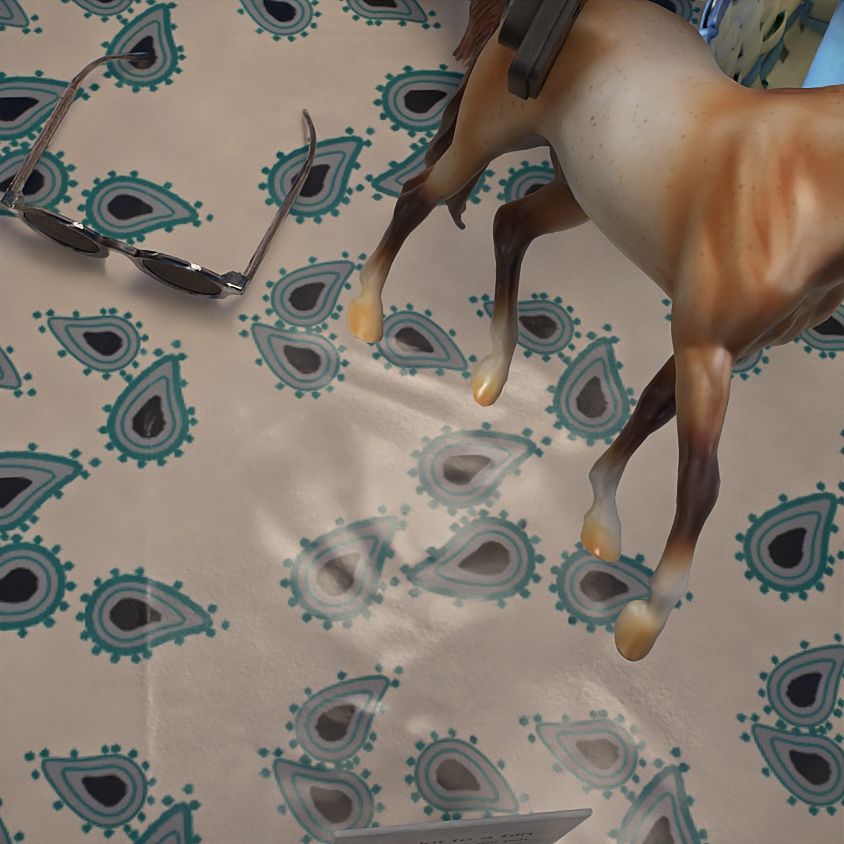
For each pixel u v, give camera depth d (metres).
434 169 0.411
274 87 0.854
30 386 0.761
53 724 0.691
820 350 0.815
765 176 0.319
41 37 0.853
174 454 0.753
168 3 0.871
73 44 0.853
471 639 0.728
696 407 0.324
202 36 0.864
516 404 0.784
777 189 0.317
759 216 0.317
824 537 0.768
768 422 0.793
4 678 0.698
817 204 0.315
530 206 0.416
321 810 0.687
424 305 0.803
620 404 0.789
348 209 0.824
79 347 0.773
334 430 0.767
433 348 0.793
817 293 0.326
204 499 0.745
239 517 0.743
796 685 0.734
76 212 0.807
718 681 0.731
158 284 0.793
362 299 0.439
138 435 0.756
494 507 0.758
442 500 0.757
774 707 0.728
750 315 0.316
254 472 0.753
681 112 0.340
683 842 0.696
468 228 0.826
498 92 0.386
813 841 0.702
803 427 0.794
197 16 0.870
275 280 0.801
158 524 0.737
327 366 0.782
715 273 0.322
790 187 0.316
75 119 0.832
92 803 0.678
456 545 0.747
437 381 0.785
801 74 0.890
